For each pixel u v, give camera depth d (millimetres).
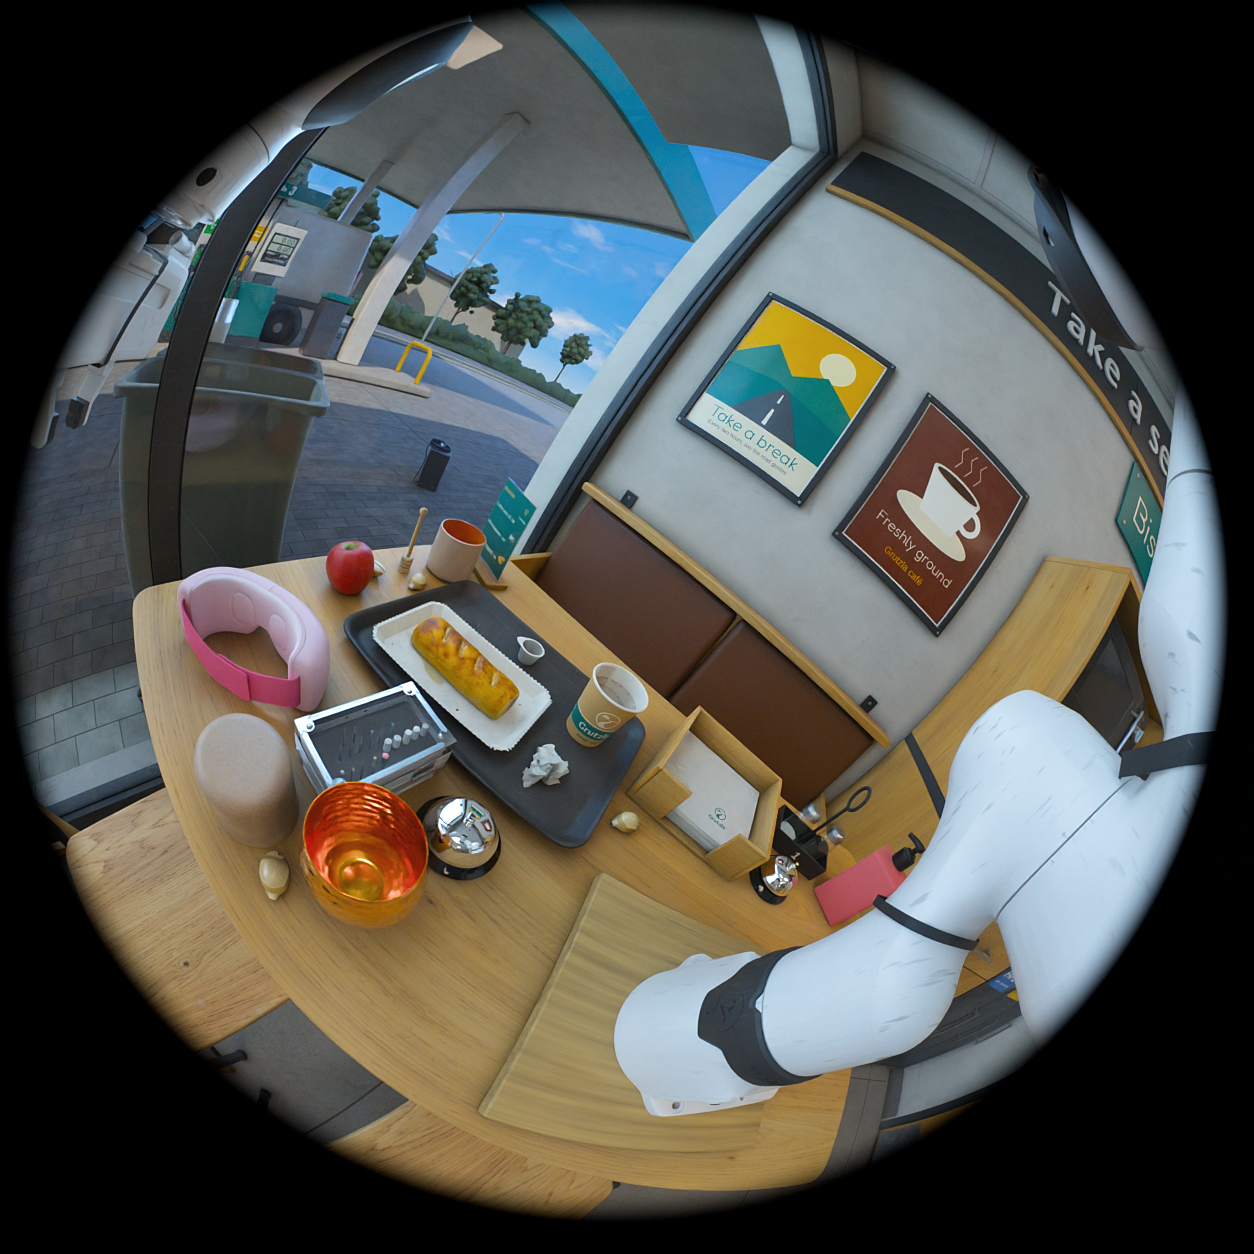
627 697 495
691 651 1055
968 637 759
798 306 772
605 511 1111
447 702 397
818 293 747
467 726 371
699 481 1028
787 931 355
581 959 226
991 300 467
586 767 442
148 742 394
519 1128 70
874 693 911
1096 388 310
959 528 722
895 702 884
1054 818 66
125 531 275
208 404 318
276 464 513
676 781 409
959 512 714
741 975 168
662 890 346
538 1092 103
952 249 452
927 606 800
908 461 757
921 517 771
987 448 626
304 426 515
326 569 389
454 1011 149
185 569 447
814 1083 135
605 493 1115
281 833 170
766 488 954
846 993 98
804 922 378
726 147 916
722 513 1019
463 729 383
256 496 515
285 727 248
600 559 1127
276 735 182
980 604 730
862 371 754
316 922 147
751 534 996
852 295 703
